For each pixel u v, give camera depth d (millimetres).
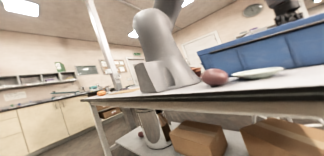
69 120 1697
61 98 1689
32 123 1425
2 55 1757
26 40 2006
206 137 591
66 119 1675
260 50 319
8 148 1248
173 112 1987
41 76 1827
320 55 261
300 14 473
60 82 2135
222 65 383
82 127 1789
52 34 2248
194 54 3189
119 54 3421
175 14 475
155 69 380
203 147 543
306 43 269
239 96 186
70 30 2236
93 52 2843
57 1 1506
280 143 418
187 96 251
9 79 1735
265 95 165
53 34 2255
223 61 379
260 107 208
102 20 2121
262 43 313
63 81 2082
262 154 476
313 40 262
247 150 552
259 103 208
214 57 392
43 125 1489
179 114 1830
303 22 265
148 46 400
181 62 406
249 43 329
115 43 3380
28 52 1980
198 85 336
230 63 368
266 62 317
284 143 414
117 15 2061
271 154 437
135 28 407
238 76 262
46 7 1567
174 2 436
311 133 436
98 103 779
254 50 326
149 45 397
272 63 310
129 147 848
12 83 1745
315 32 258
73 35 2446
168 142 766
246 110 223
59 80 2136
